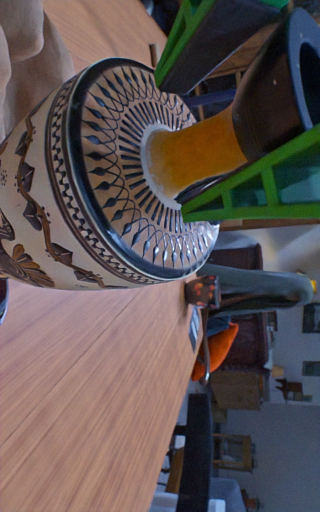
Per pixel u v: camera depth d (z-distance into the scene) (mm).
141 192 90
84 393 383
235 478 5065
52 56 276
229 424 5631
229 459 4929
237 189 62
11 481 269
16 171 91
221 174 89
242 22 62
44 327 322
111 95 88
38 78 281
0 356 267
